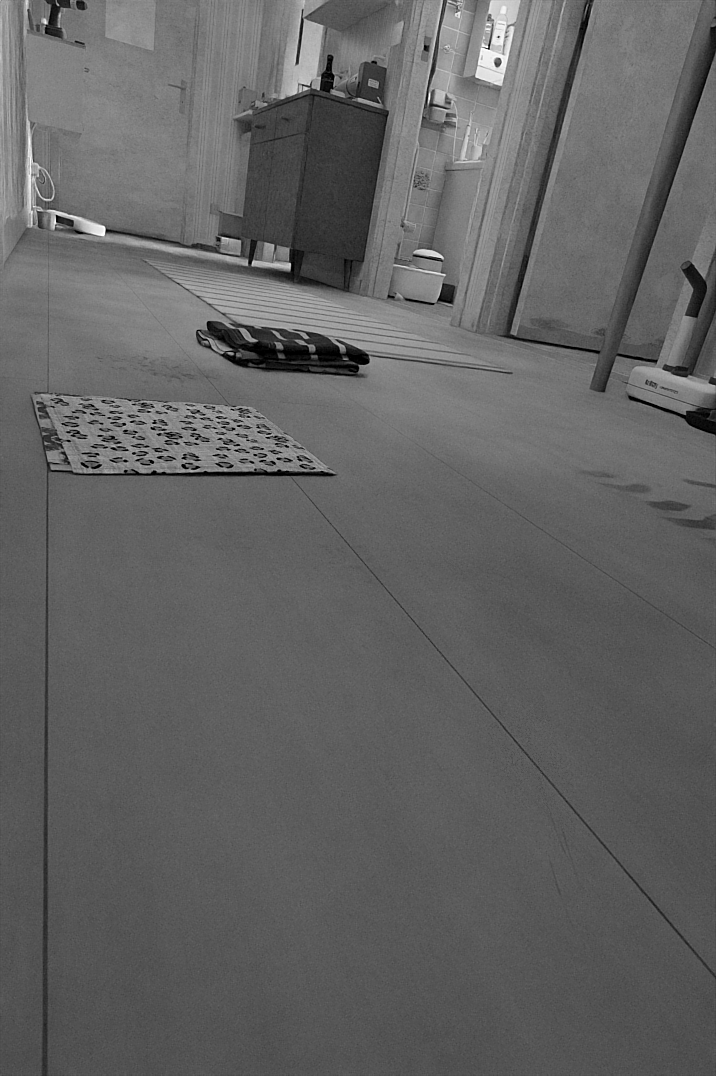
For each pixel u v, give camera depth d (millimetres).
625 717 344
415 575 456
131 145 5047
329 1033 181
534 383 1476
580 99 2194
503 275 2404
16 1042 166
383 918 215
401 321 2359
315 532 494
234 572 414
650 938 226
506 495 665
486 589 456
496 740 309
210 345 1132
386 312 2623
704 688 386
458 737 306
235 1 4867
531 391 1355
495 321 2469
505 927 220
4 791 234
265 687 314
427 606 418
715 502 789
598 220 2391
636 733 333
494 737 310
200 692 302
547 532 585
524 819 266
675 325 1681
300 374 1069
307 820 246
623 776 301
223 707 296
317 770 271
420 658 361
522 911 227
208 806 244
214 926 203
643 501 736
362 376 1157
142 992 182
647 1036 195
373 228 3248
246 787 256
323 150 3090
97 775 248
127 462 545
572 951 216
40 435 582
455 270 4182
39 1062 163
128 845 223
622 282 1465
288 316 1794
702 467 963
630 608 470
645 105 2273
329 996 190
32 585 359
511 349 2127
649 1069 187
